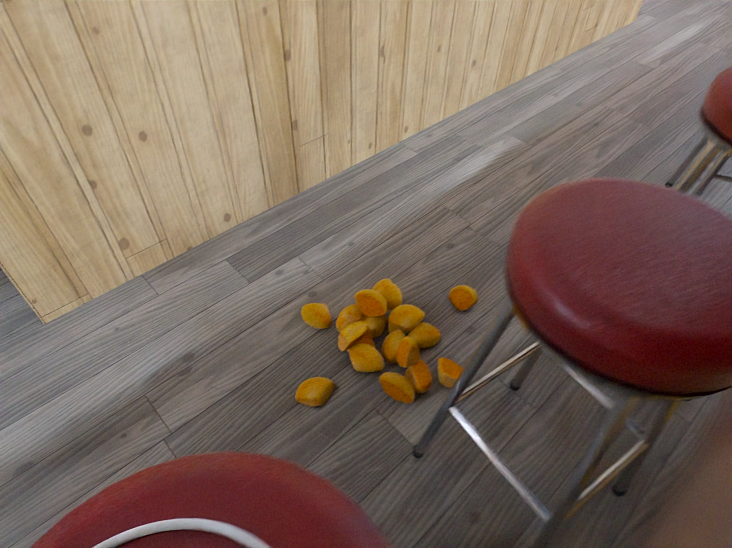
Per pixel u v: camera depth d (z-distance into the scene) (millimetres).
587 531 1114
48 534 407
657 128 2338
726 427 151
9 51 1058
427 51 2004
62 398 1310
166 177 1488
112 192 1395
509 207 1905
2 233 1251
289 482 432
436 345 1454
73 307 1513
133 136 1348
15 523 1098
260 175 1745
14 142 1157
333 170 2003
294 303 1551
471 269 1671
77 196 1332
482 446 968
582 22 2787
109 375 1360
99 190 1365
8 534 1083
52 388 1329
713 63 2855
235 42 1403
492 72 2424
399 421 1286
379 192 1951
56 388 1329
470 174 2048
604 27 3021
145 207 1500
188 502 415
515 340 1473
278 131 1692
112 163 1349
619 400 655
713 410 1328
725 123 976
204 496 419
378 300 1424
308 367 1392
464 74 2269
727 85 994
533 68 2687
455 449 1238
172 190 1528
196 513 409
